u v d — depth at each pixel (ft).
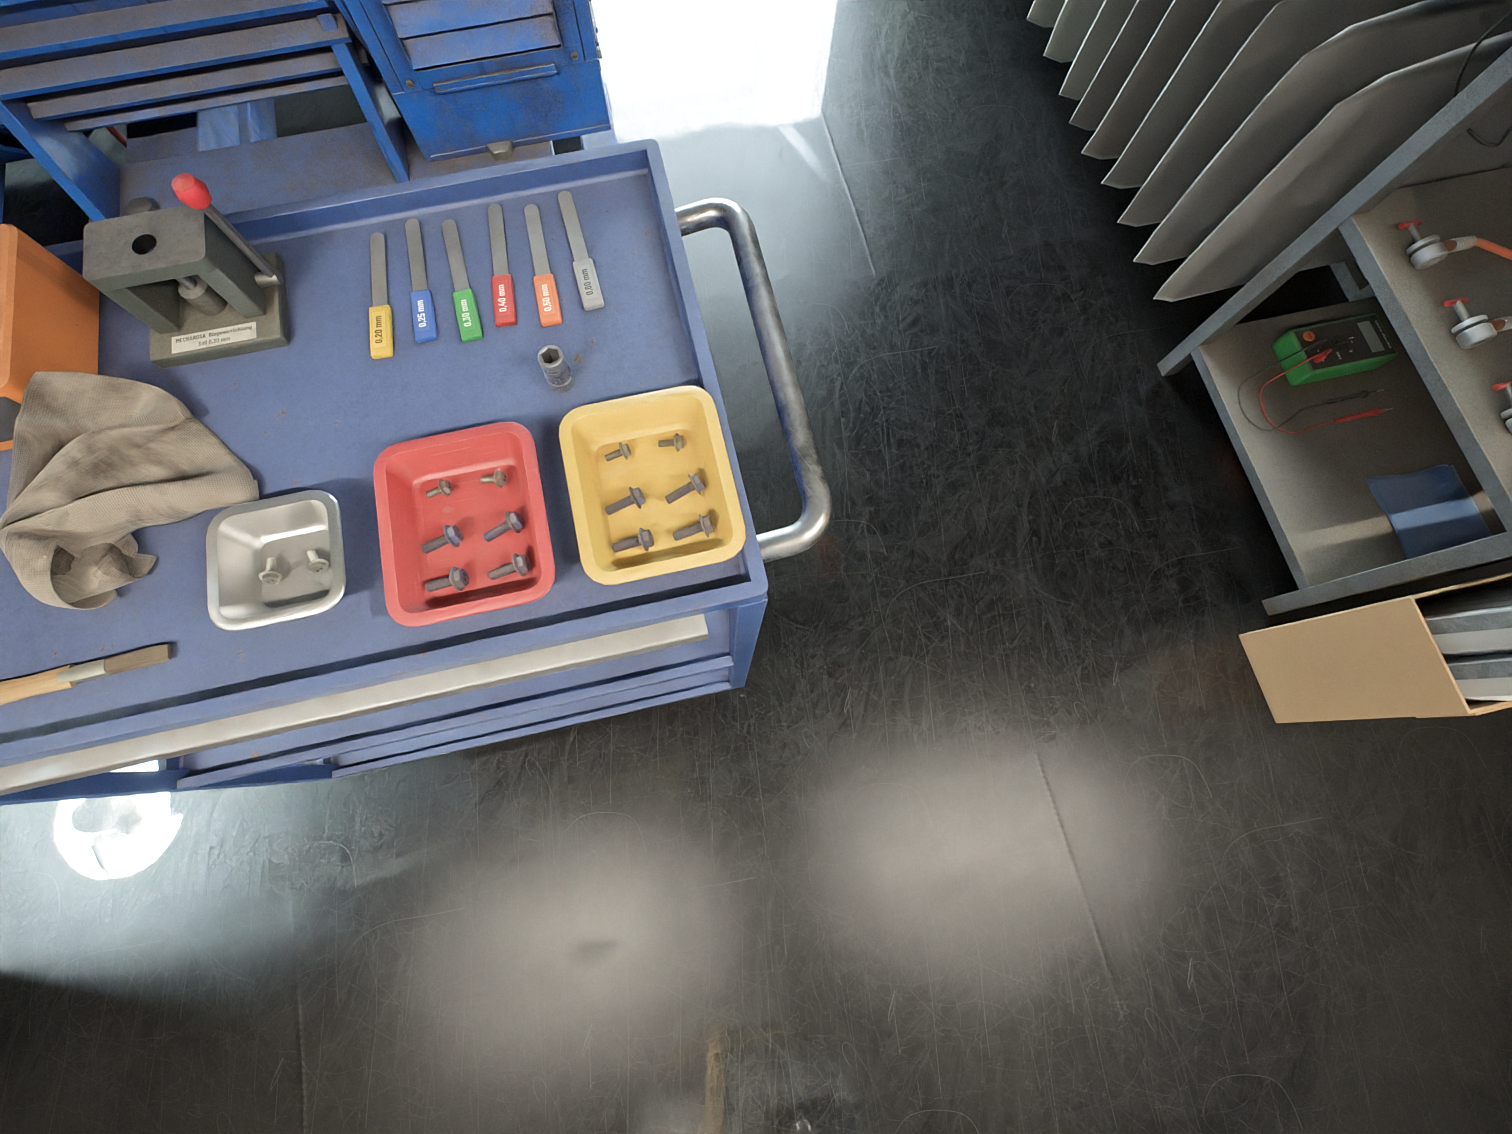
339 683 1.532
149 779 2.551
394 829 4.237
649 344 1.840
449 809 4.267
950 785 4.296
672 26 5.968
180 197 1.504
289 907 4.122
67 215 5.460
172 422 1.712
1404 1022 3.945
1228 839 4.207
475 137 3.324
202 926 4.096
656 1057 3.910
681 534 1.656
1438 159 3.973
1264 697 4.433
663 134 5.656
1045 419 4.961
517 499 1.716
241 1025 3.958
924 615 4.583
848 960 4.038
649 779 4.311
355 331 1.854
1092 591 4.623
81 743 1.502
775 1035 3.937
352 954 4.054
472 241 1.929
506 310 1.846
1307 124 3.929
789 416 1.817
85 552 1.591
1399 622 3.476
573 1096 3.860
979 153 5.595
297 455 1.758
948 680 4.468
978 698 4.437
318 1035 3.944
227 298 1.729
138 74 2.796
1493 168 4.179
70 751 1.556
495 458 1.732
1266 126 3.899
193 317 1.813
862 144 5.623
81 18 2.585
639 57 5.876
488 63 2.997
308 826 4.243
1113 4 4.716
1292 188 3.945
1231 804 4.261
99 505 1.561
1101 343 5.125
